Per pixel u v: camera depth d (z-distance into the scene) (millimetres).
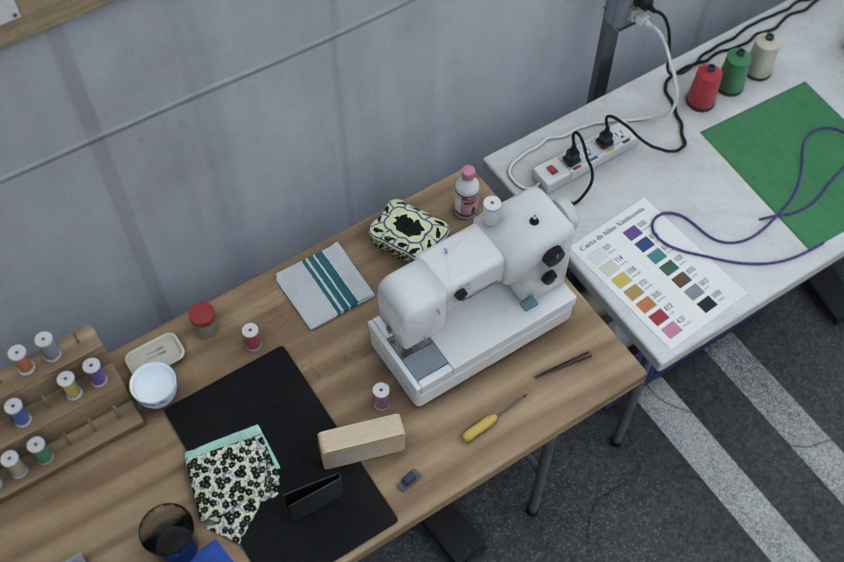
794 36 2507
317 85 2051
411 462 1934
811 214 2233
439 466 1930
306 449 1943
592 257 2172
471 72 2306
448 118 2384
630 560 2595
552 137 2332
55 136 1773
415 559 2594
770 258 2174
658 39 2654
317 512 1880
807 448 2753
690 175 2286
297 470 1921
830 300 2948
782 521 2649
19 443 1878
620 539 2623
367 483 1909
